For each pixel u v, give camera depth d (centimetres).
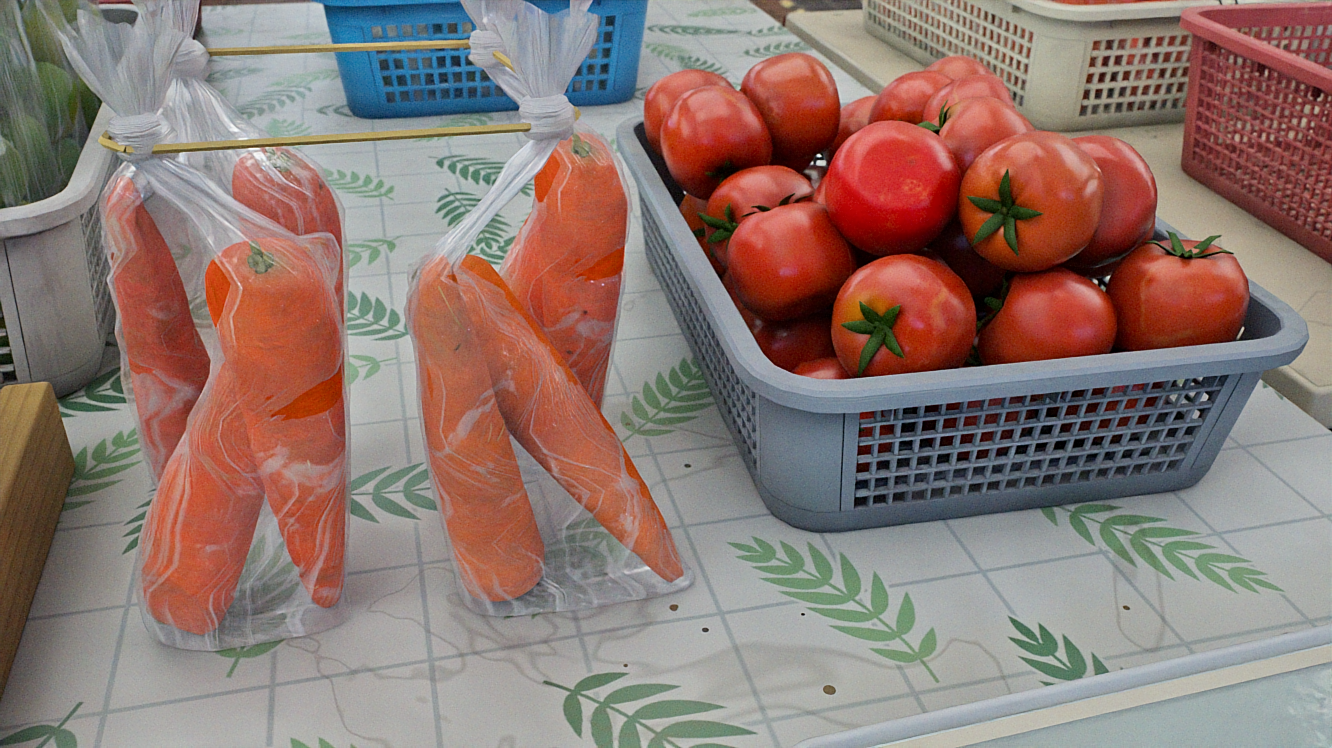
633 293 73.5
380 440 58.6
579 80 104.7
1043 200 48.6
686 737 42.2
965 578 50.2
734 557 51.1
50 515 51.2
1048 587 49.8
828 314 59.9
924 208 51.3
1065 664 45.8
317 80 112.1
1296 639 43.2
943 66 74.0
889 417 48.1
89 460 56.6
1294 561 51.6
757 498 54.9
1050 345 50.4
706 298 53.5
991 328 52.2
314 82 111.6
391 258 77.4
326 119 102.1
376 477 55.9
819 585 49.6
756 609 48.3
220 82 111.0
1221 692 41.1
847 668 45.4
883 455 50.2
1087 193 49.1
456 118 102.9
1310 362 67.3
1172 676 42.1
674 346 67.6
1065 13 95.0
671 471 56.7
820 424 48.4
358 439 58.7
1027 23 100.0
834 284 53.9
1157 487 55.3
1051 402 50.4
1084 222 49.4
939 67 74.2
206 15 133.3
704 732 42.4
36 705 43.0
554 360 44.4
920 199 51.2
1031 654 46.2
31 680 44.1
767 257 53.6
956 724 39.9
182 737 41.8
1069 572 50.7
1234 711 40.3
